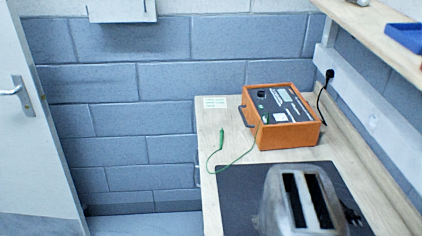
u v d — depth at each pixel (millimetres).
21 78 1231
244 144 1207
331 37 1326
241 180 1049
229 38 1414
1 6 1081
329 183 782
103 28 1352
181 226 1960
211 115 1367
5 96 1296
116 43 1393
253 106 1215
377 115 965
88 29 1351
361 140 1134
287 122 1149
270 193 766
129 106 1579
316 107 1422
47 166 1505
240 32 1402
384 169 1012
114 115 1602
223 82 1539
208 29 1385
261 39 1428
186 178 1887
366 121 1026
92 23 1338
